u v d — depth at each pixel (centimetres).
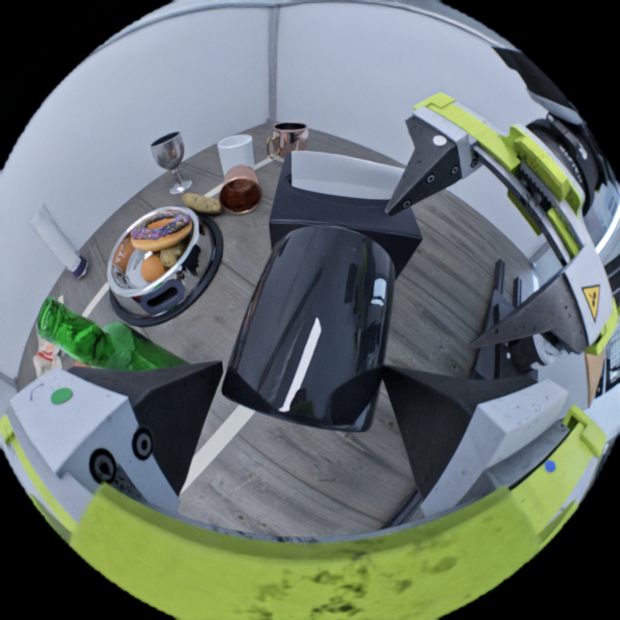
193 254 30.2
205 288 32.5
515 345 25.1
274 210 20.3
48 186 16.0
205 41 18.6
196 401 6.6
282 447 24.3
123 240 31.1
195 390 6.7
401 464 23.4
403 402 7.2
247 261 35.3
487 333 8.0
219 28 15.6
